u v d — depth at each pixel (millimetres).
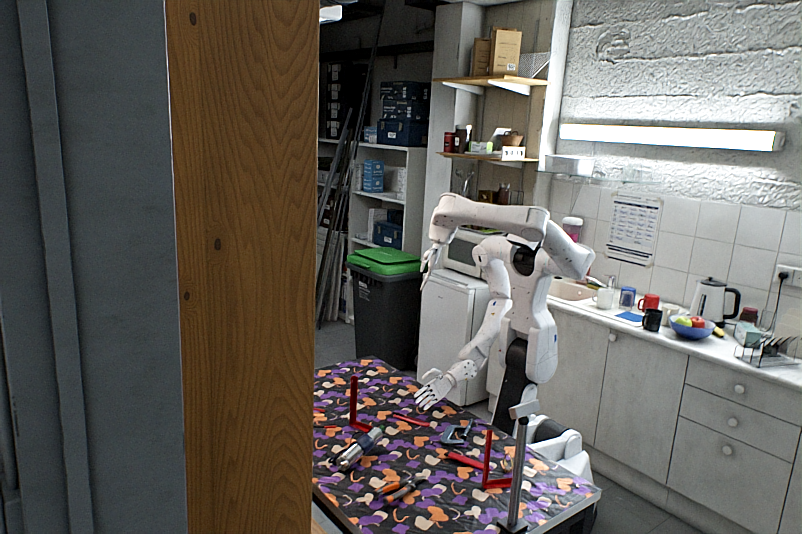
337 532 2583
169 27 920
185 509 964
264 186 1077
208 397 1102
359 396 2271
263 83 1033
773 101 2794
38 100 706
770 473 2435
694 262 3151
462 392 3714
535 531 1581
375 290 4050
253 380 1154
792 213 2768
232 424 1147
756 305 2934
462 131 3734
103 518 882
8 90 696
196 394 1085
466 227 3955
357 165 4899
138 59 773
